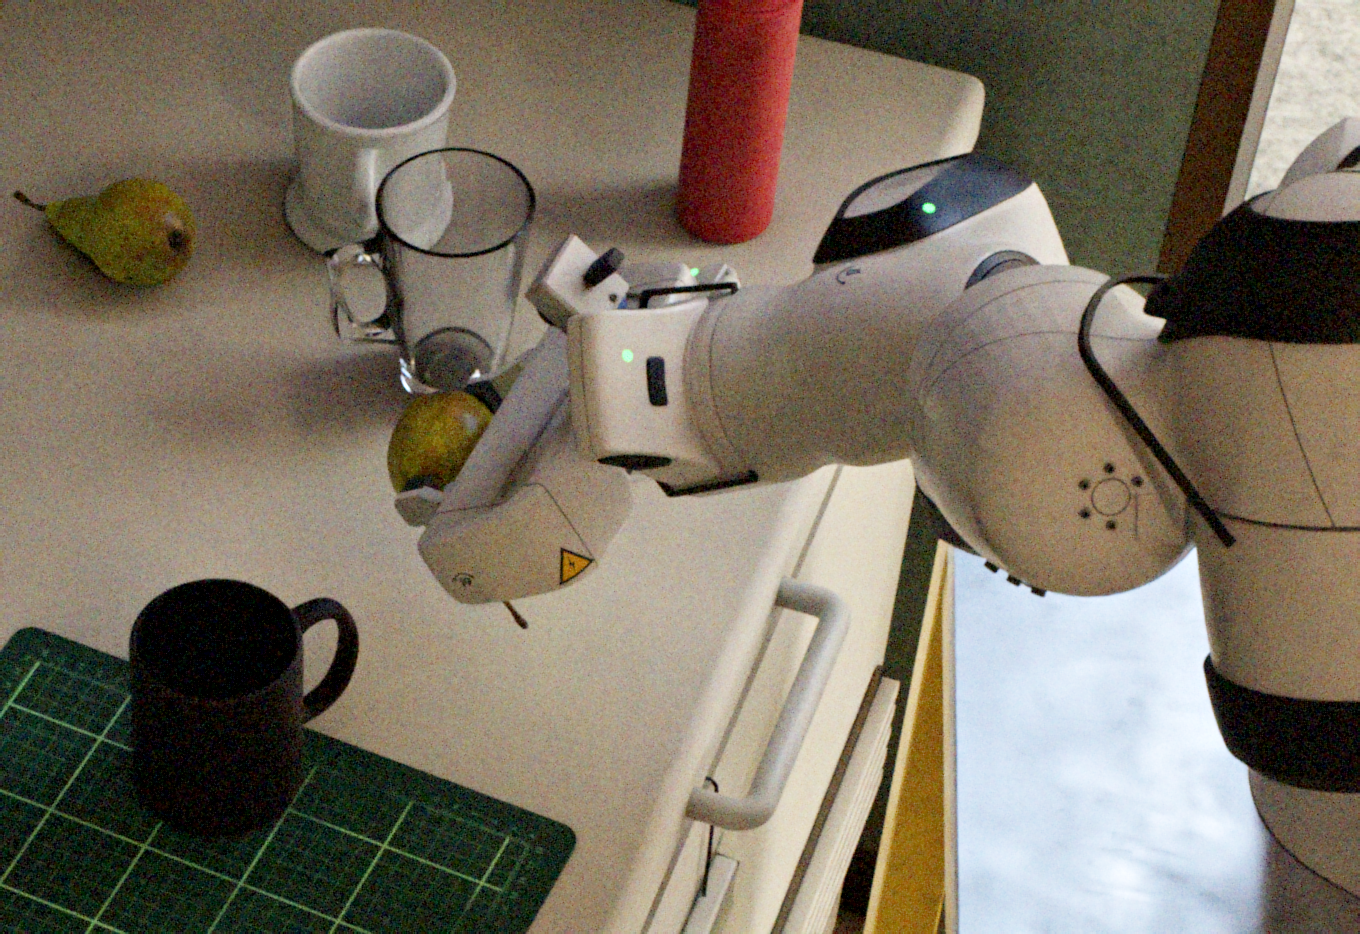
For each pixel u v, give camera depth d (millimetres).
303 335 2026
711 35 1975
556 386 1770
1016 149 2293
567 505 1702
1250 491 1324
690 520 1940
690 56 2177
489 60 2173
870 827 2781
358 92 2075
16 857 1791
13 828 1802
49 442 1973
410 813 1810
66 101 2147
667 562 1921
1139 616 1946
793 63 2002
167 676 1809
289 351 2018
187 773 1765
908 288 1608
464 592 1734
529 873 1787
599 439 1654
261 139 2128
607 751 1840
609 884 1787
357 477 1958
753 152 2025
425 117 2002
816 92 2157
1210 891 1831
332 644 1883
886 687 2508
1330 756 1340
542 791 1823
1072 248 2331
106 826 1804
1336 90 3475
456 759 1836
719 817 1842
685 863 1900
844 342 1620
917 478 1749
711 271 1800
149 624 1768
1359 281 1285
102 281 2052
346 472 1960
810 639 2127
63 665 1869
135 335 2025
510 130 2134
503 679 1869
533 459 1736
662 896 1857
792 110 2147
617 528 1727
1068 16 2211
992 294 1470
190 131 2132
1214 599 1356
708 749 1861
